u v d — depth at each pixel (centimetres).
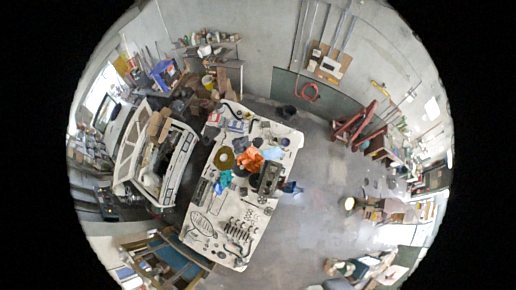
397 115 141.8
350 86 171.9
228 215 161.6
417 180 169.4
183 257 133.1
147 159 184.4
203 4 80.6
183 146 196.8
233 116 203.4
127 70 229.8
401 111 124.1
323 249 204.8
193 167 257.6
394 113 141.3
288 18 103.4
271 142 191.5
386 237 184.2
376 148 216.8
